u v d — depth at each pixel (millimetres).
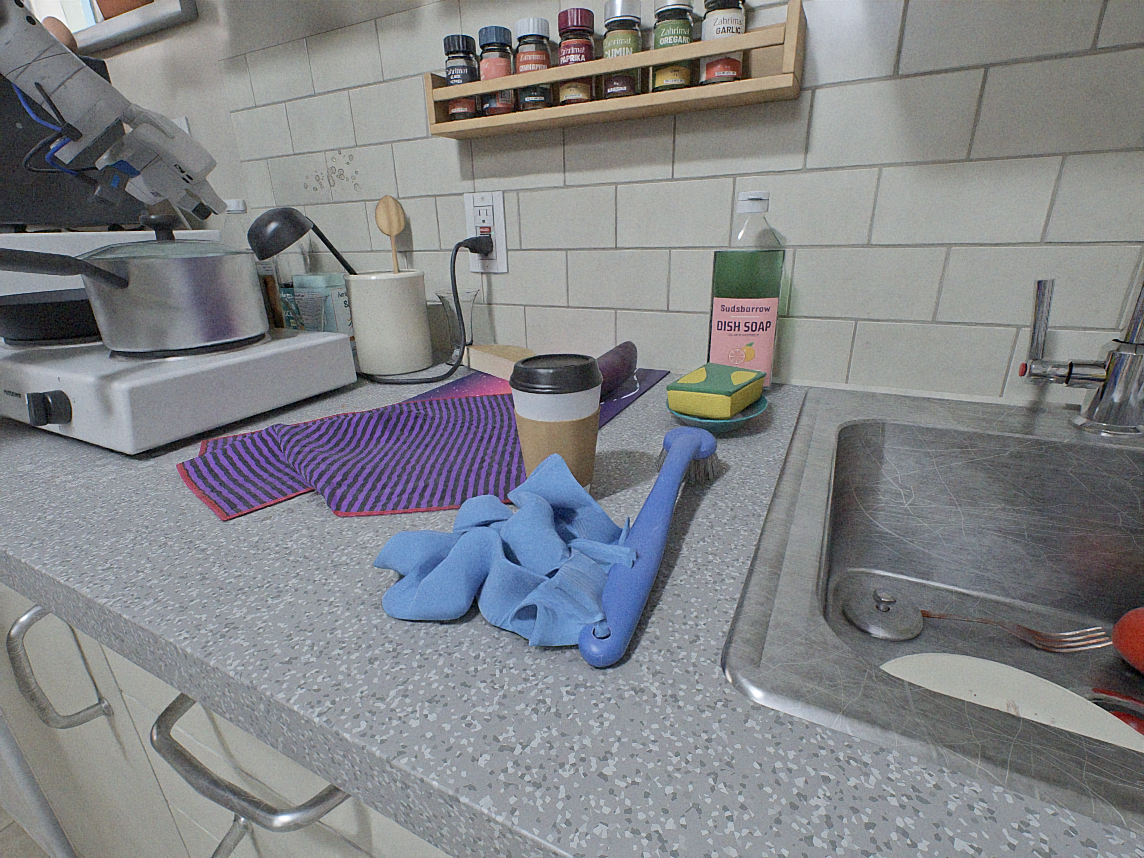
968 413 554
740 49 538
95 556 354
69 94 606
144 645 298
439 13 737
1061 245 528
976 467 519
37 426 573
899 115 550
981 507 526
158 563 344
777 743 213
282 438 479
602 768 205
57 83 598
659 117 654
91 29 1041
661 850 178
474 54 712
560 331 812
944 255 571
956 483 530
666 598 298
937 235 568
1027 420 531
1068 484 490
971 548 539
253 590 315
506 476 440
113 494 440
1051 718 400
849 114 569
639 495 412
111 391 488
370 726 226
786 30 516
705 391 503
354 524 383
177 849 580
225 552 354
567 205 743
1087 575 501
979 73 514
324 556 346
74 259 477
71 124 624
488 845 198
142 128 617
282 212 651
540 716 228
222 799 311
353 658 262
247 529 381
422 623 284
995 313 567
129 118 624
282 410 639
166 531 382
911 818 185
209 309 570
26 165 636
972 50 511
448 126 712
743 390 514
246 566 338
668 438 429
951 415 550
